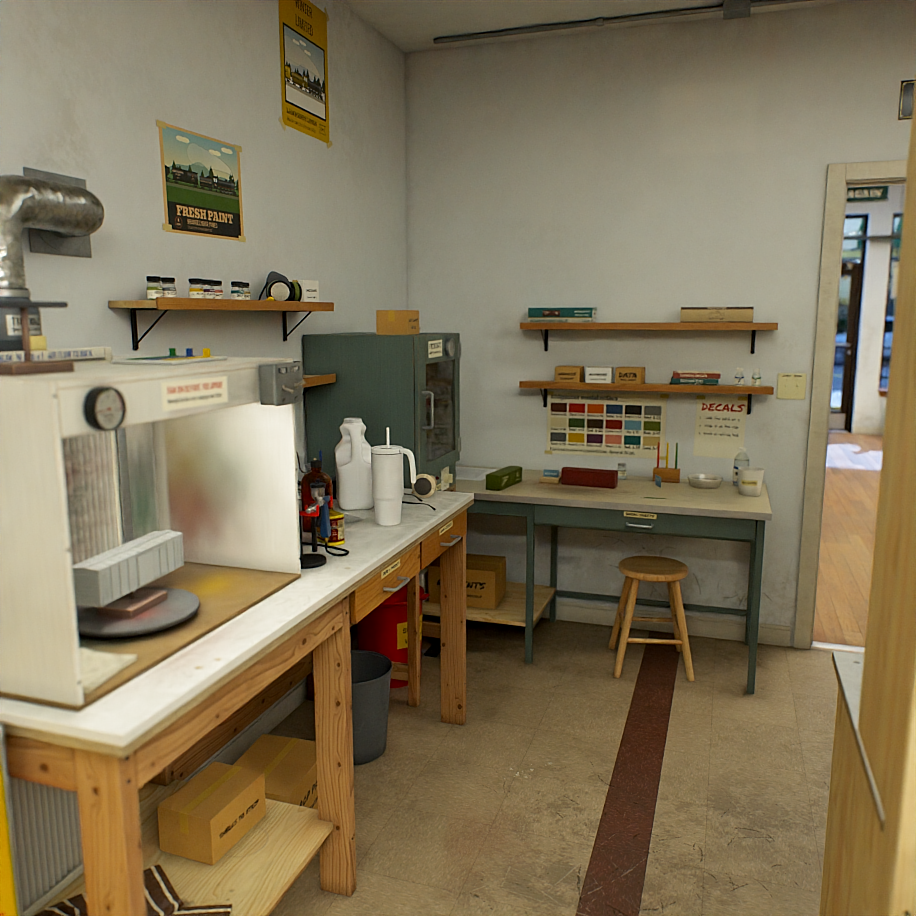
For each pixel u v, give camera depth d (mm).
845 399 10596
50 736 1282
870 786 1323
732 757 2803
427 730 2991
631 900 2119
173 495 2042
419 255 4018
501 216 3856
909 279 1258
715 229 3564
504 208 3846
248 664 1558
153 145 2249
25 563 1287
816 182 3408
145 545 1668
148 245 2250
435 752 2840
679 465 3777
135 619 1601
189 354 1816
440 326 4042
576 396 3877
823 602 4314
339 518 2247
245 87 2649
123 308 2171
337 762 2076
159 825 1990
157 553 1685
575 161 3707
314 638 1863
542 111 3718
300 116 2984
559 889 2160
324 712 2064
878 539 1391
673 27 3488
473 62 3783
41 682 1317
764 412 3620
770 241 3501
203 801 2000
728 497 3376
